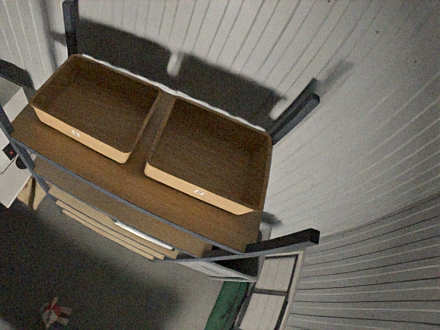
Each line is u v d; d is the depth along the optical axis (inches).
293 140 33.93
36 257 75.80
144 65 41.14
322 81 24.37
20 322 60.94
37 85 66.64
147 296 67.48
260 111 34.16
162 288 68.93
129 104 37.35
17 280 70.27
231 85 34.05
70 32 38.56
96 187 30.68
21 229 81.81
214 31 29.54
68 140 33.94
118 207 42.20
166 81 41.20
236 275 47.04
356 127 24.45
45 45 51.26
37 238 80.06
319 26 20.46
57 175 45.95
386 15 13.78
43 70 59.00
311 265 46.10
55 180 45.32
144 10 32.71
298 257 53.57
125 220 40.72
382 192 26.82
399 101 17.40
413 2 10.46
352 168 29.03
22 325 60.31
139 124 35.16
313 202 41.51
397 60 15.14
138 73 43.36
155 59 38.55
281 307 45.16
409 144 18.48
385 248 24.35
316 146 31.86
